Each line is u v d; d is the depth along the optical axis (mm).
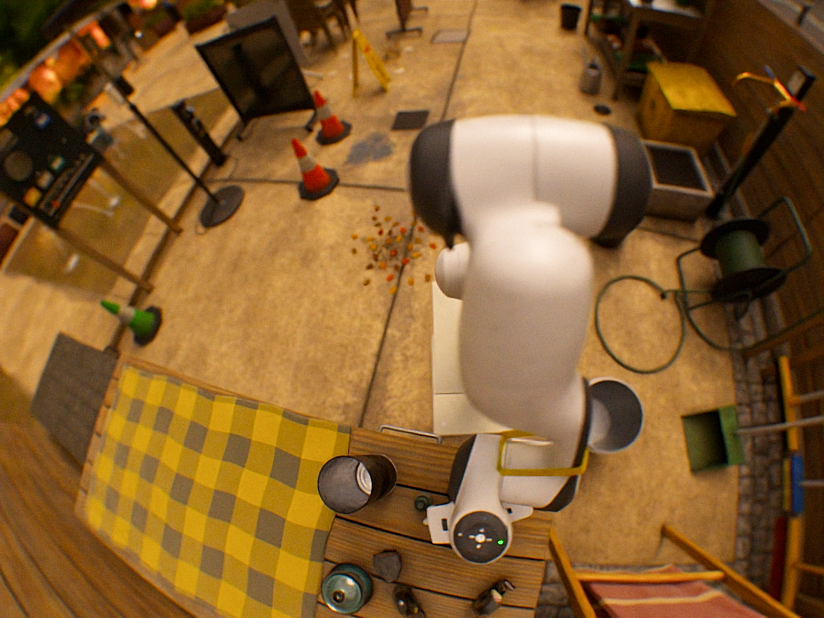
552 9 3384
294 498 675
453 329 901
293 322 1906
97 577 622
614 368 1431
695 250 1456
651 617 504
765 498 941
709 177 1782
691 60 1722
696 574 647
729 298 1274
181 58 6049
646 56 2040
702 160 1857
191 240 2483
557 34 2991
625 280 1613
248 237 2325
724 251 1236
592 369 1455
